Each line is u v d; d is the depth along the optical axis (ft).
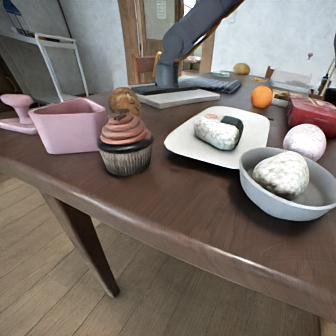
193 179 0.712
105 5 7.236
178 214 0.570
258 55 6.232
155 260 3.091
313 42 5.488
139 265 2.988
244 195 0.669
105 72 9.000
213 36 6.386
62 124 0.690
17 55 7.252
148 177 0.695
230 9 1.407
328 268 0.466
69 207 1.340
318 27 5.286
